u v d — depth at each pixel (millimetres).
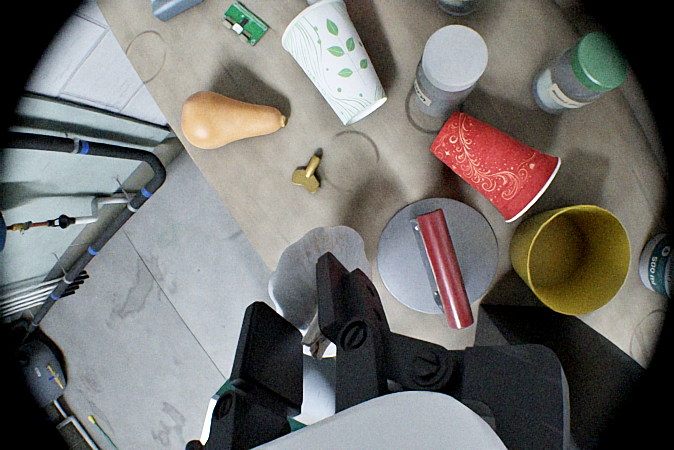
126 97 875
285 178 372
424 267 352
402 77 332
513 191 267
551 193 318
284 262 139
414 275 356
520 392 53
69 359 1727
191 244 1427
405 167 345
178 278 1466
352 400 67
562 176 314
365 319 83
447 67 235
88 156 949
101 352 1649
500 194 277
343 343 84
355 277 108
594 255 297
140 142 1085
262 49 357
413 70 329
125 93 859
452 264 280
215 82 373
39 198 927
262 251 391
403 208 350
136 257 1501
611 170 301
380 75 336
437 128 333
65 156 869
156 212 1443
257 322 119
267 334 120
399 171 346
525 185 259
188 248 1433
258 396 99
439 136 291
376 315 103
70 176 963
